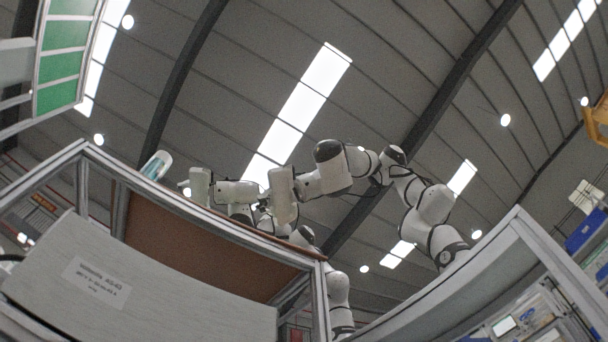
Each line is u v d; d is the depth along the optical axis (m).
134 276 0.299
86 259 0.258
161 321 0.273
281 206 0.745
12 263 3.631
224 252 0.583
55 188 7.346
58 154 0.329
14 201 0.215
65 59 0.995
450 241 0.602
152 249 0.578
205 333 0.302
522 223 0.330
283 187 0.726
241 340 0.326
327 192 0.754
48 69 0.889
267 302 0.705
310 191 0.765
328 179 0.729
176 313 0.299
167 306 0.299
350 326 0.794
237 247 0.574
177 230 0.542
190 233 0.548
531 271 0.472
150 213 0.513
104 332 0.204
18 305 0.147
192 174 0.776
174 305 0.308
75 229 0.275
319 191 0.790
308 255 0.598
